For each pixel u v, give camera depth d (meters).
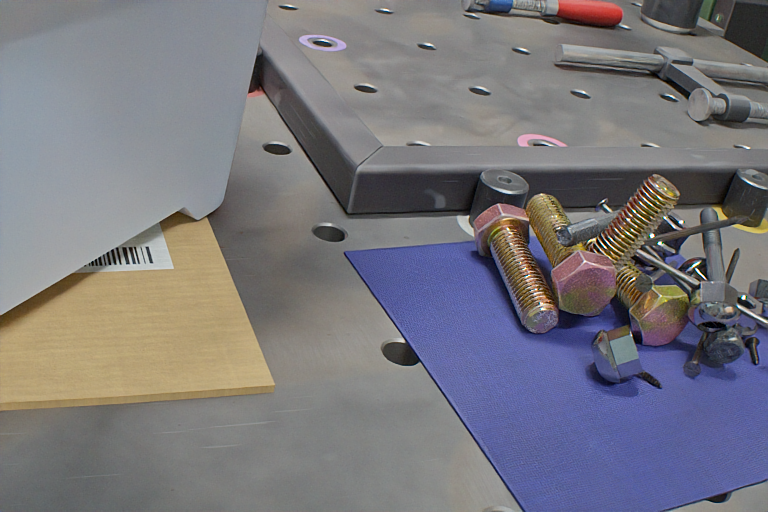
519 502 0.297
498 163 0.474
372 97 0.623
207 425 0.326
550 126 0.608
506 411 0.339
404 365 0.384
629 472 0.311
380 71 0.673
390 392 0.348
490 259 0.439
